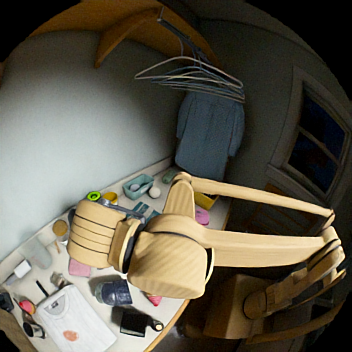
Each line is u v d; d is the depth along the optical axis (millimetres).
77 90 296
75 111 344
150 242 118
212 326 426
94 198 528
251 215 1004
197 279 95
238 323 327
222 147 759
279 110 504
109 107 456
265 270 1111
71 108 323
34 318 147
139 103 574
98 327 236
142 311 338
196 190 149
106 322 276
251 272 1244
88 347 158
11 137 171
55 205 445
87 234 120
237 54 426
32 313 153
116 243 131
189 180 147
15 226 272
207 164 873
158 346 632
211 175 893
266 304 286
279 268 970
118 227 137
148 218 680
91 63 256
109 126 514
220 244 128
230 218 1155
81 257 112
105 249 128
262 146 716
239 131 636
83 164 498
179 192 148
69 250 115
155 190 774
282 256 122
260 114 613
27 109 178
